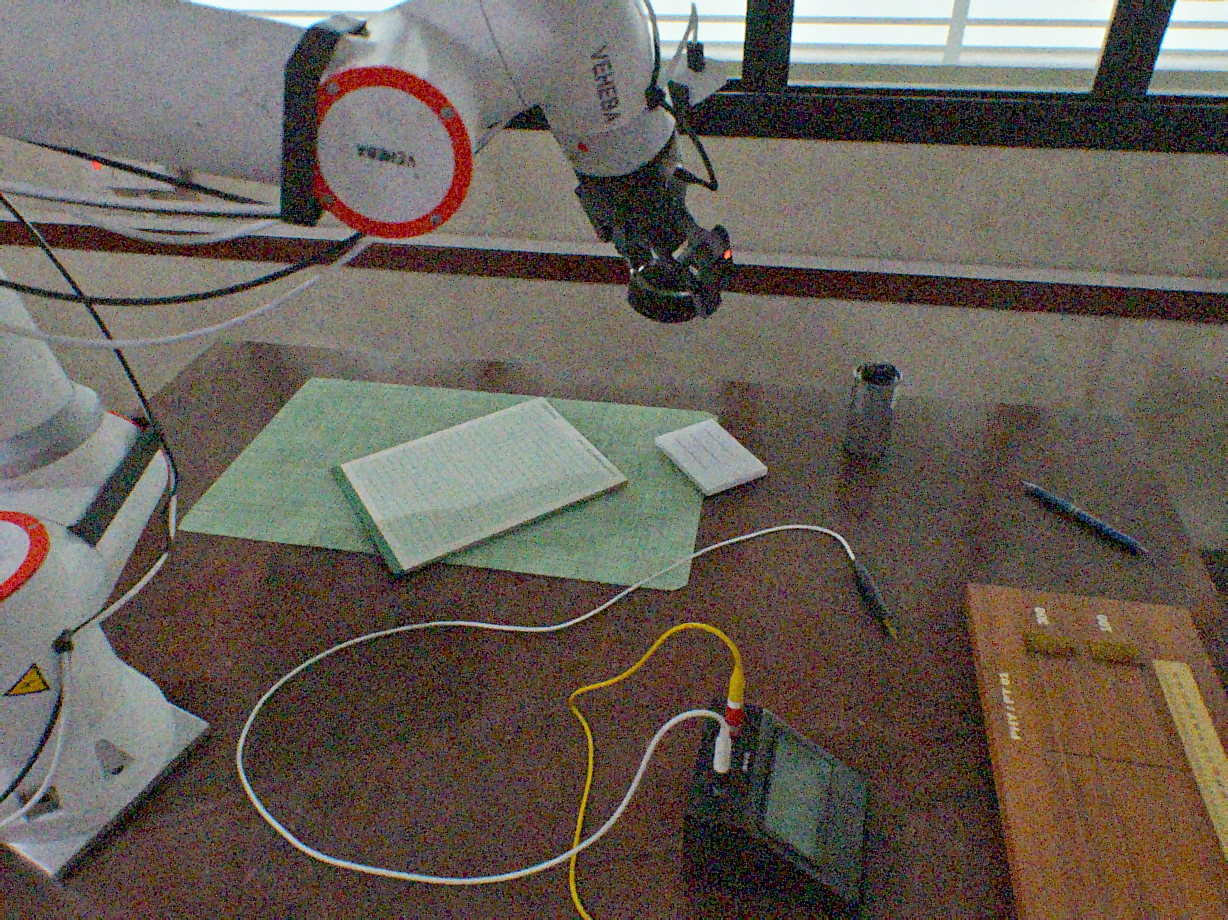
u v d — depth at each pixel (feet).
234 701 2.488
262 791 2.255
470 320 6.673
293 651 2.632
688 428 3.467
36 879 2.080
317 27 1.324
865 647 2.595
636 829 2.147
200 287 6.983
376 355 4.072
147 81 1.247
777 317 6.160
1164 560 2.862
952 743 2.323
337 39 1.312
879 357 6.191
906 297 5.846
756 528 3.034
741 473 3.225
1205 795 2.059
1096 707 2.280
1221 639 2.589
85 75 1.233
